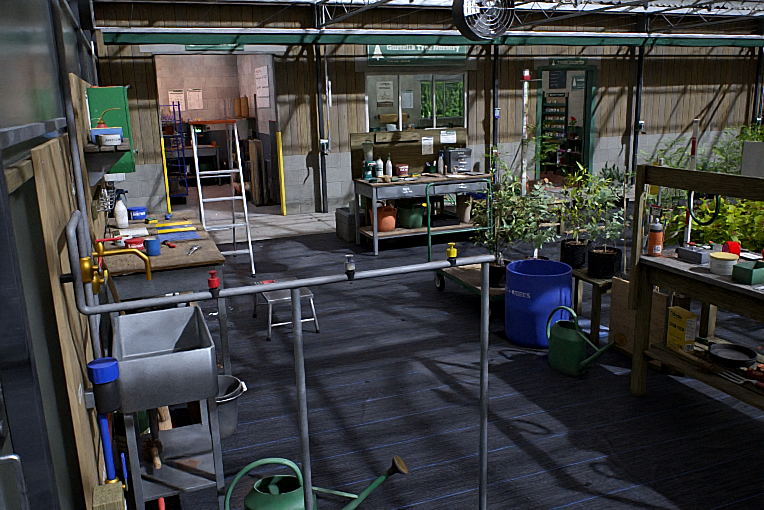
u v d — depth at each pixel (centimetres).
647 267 348.9
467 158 772.7
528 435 328.3
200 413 296.7
